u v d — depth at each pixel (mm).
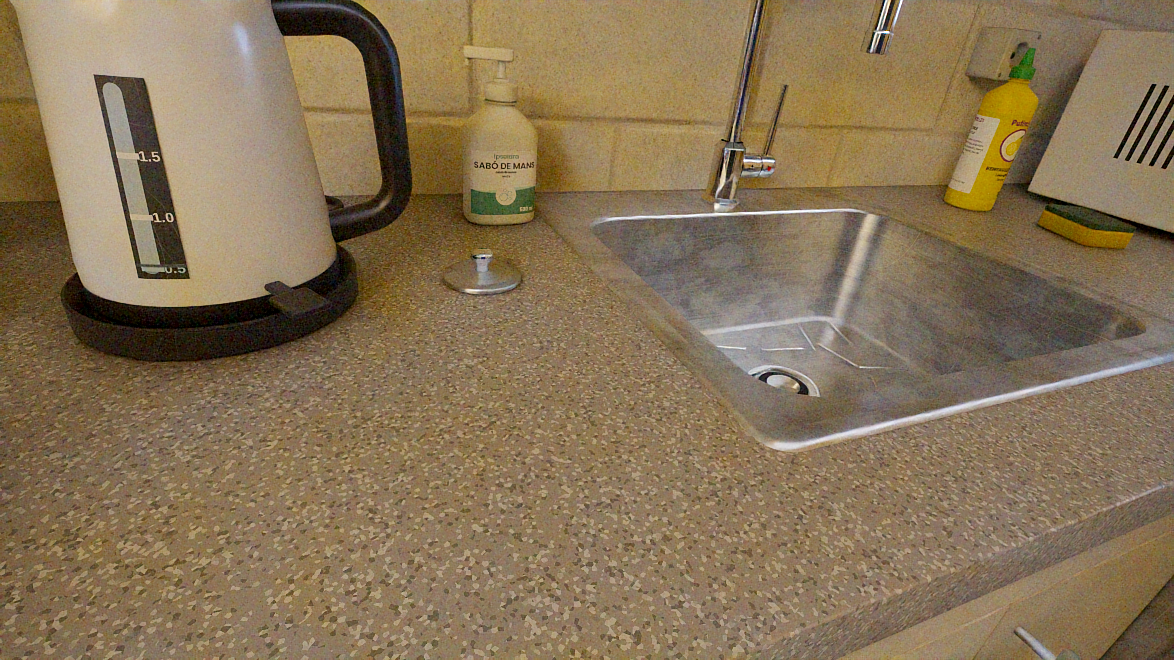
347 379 353
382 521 261
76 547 234
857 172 961
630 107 752
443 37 629
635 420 344
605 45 701
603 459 311
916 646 436
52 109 308
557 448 316
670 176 825
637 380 383
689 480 303
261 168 347
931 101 949
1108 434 380
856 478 318
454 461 299
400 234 575
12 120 527
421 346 394
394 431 315
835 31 815
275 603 221
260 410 320
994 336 686
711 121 809
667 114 777
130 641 204
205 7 304
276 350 373
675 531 272
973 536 288
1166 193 840
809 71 830
